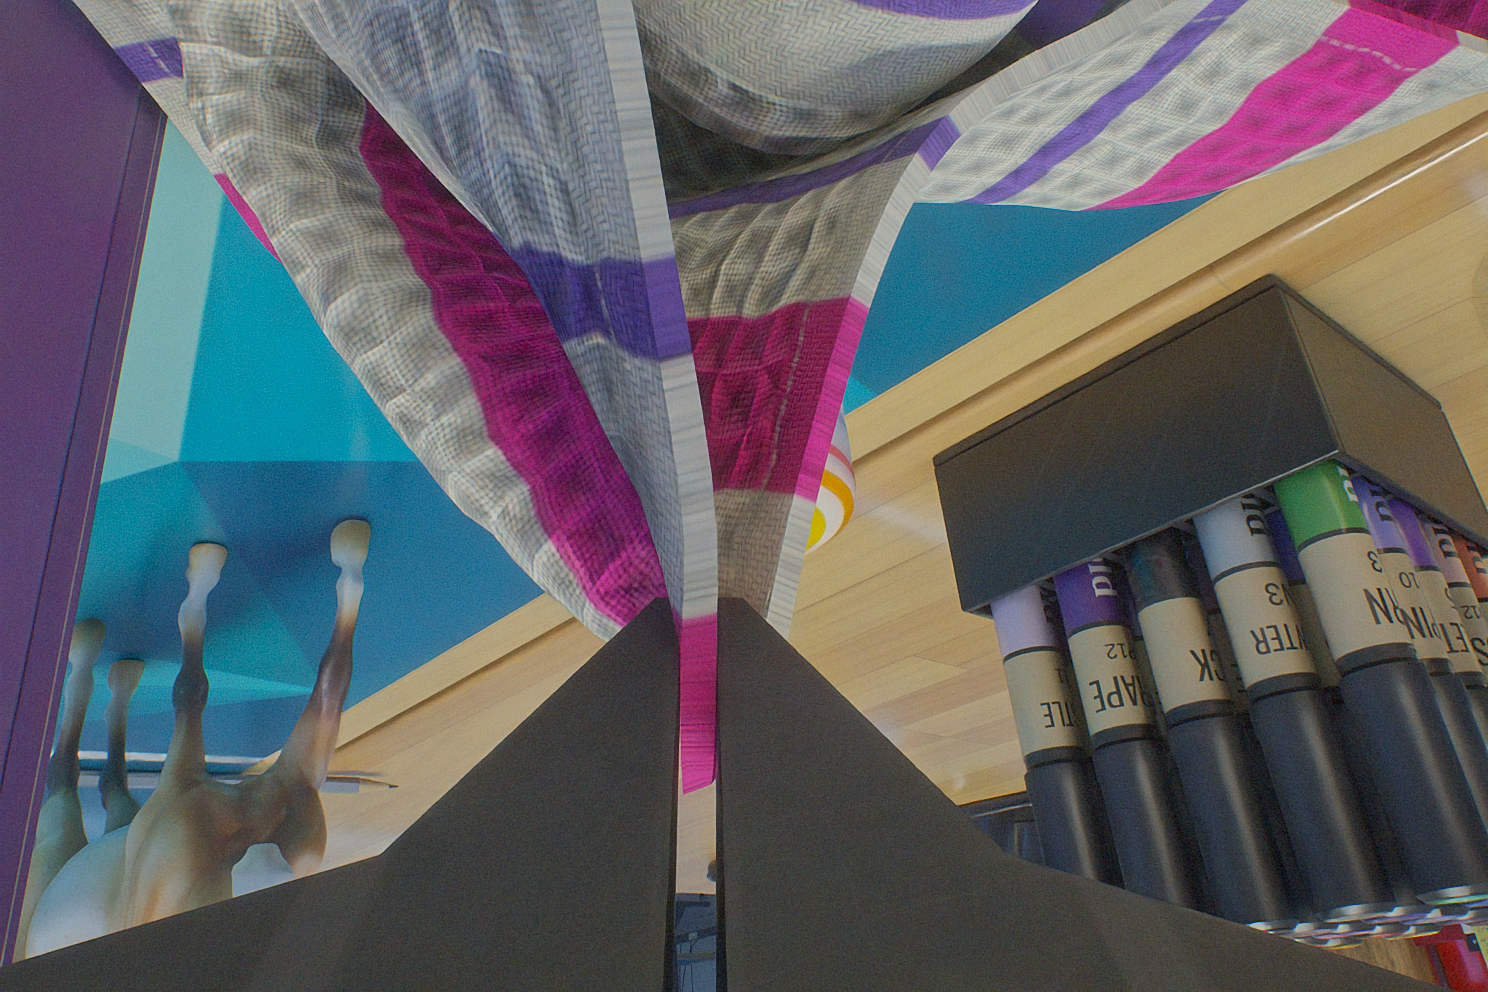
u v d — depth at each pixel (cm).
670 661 9.6
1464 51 18.4
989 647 51.5
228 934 6.2
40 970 5.9
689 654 9.6
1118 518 29.8
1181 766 27.5
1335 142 20.7
